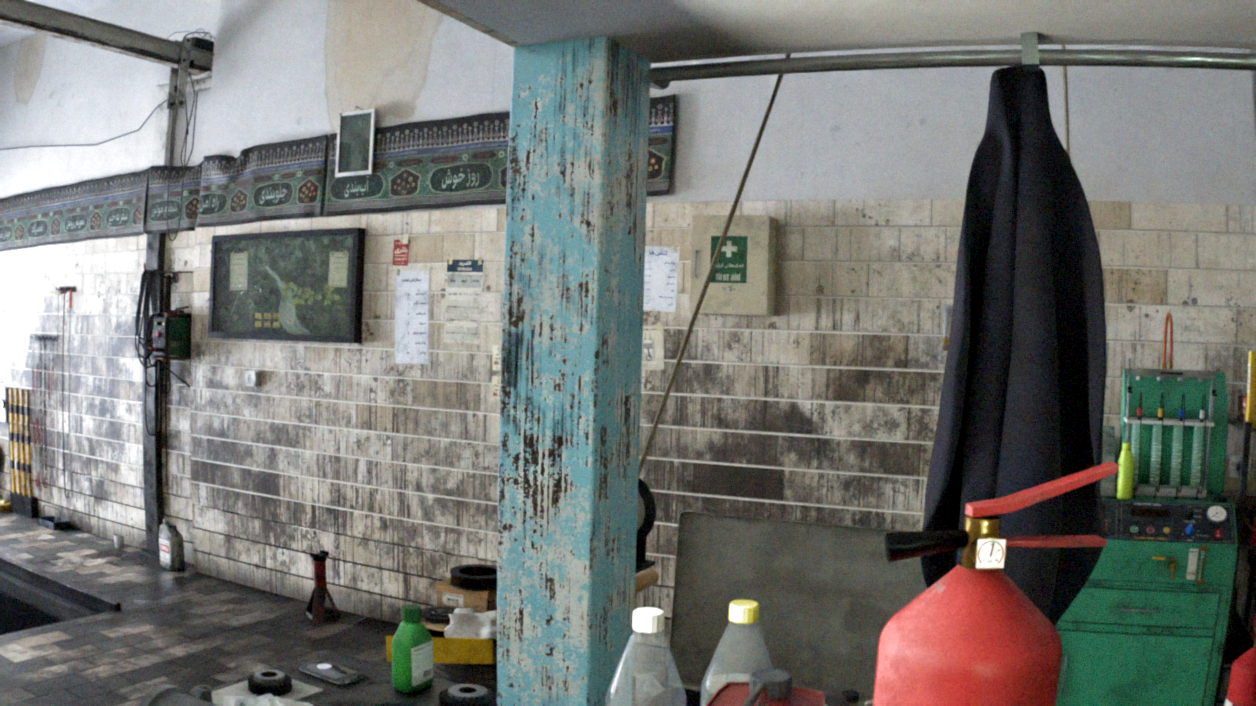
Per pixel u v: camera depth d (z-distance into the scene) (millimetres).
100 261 6114
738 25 1141
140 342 5557
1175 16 943
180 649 4140
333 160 5034
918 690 687
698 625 4164
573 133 1222
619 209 1254
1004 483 1148
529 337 1248
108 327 6068
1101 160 3537
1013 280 1175
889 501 3878
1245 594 3272
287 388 5182
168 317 5492
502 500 1267
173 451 5775
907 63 1141
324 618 4827
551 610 1239
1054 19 1016
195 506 5526
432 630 4197
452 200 4722
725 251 3990
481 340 4657
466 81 4718
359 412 4969
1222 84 3318
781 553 4047
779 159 4079
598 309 1212
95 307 6137
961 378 1146
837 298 3964
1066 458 1234
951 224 3771
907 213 3843
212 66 5669
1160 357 3435
